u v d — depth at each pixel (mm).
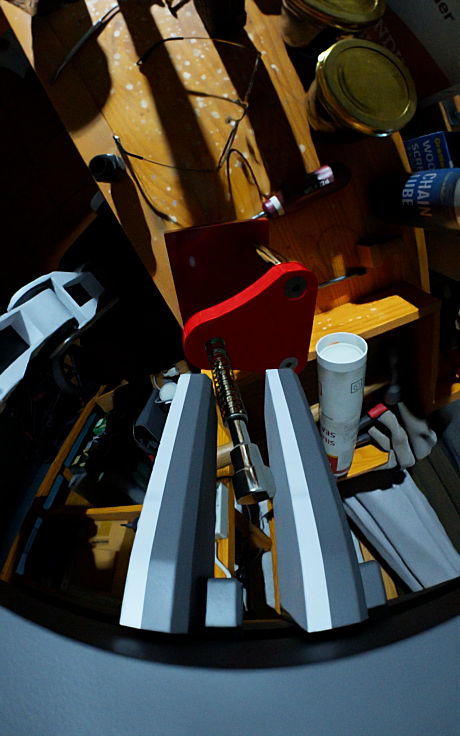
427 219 143
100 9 78
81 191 855
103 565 481
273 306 93
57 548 571
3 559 687
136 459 961
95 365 1349
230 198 225
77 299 666
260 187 218
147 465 1103
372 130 121
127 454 924
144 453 1117
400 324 223
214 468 63
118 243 857
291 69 138
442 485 478
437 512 458
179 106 167
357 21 60
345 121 124
